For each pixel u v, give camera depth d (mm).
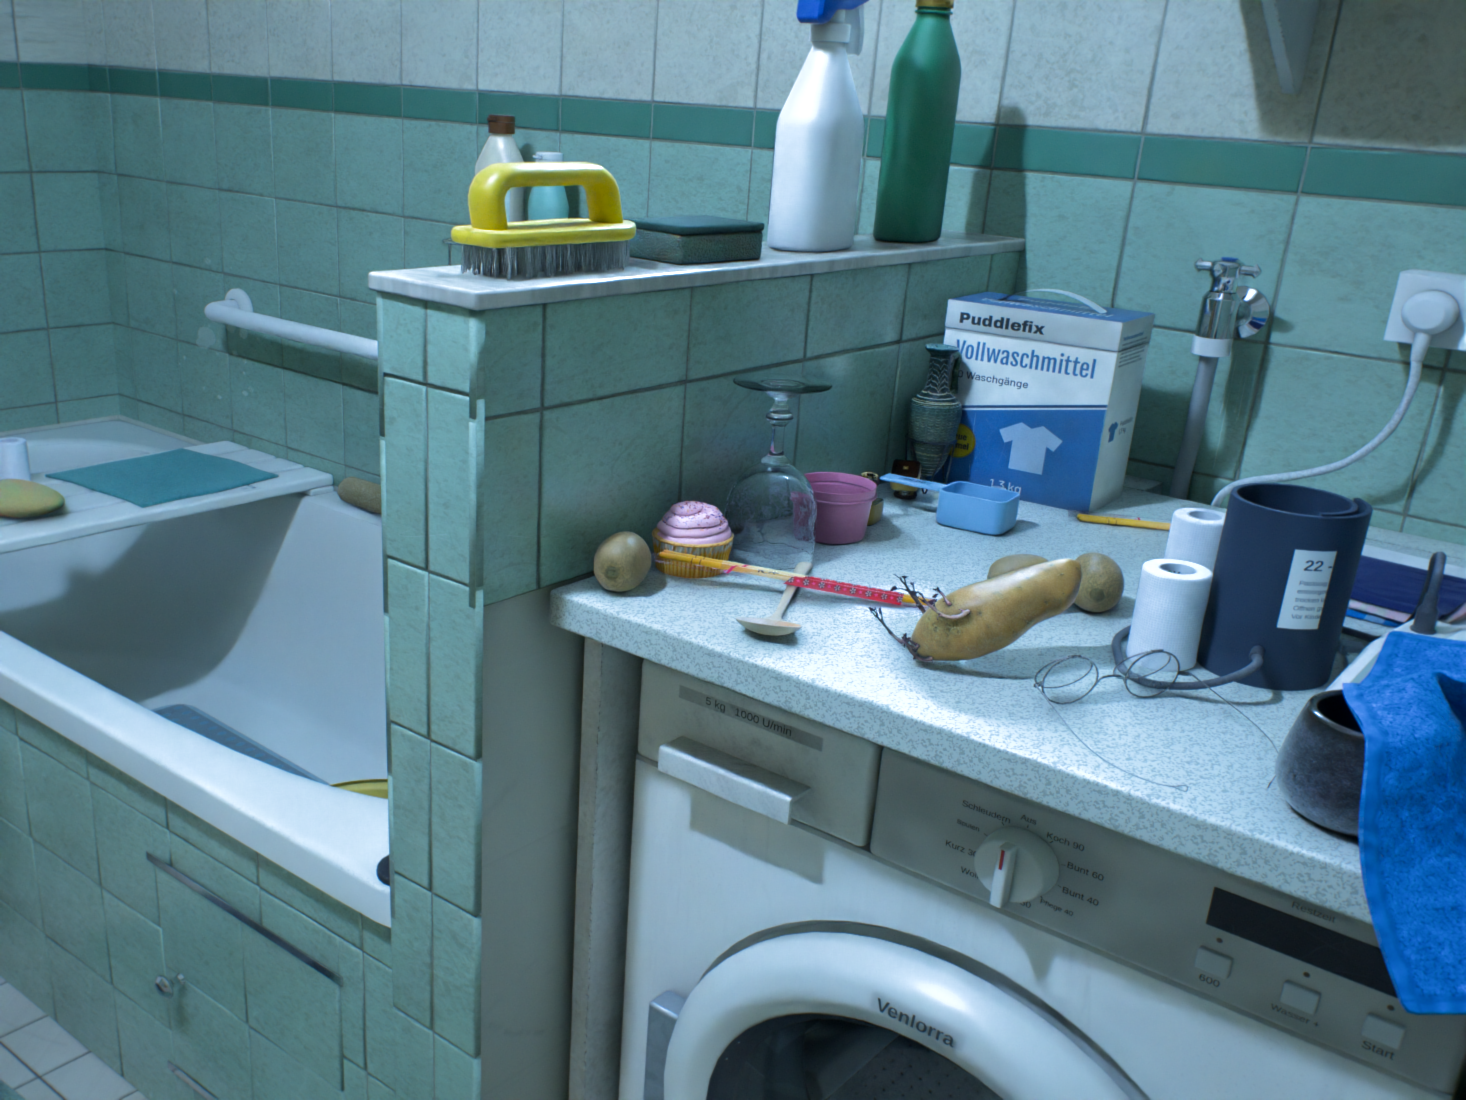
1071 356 1249
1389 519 1285
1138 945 867
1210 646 932
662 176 1705
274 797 1314
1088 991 903
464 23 1846
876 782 972
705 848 1091
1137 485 1391
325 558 2230
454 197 1940
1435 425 1241
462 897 1067
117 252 2518
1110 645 972
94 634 2518
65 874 1607
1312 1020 807
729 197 1651
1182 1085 877
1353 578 899
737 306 1100
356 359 2166
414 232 2009
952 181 1469
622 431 1036
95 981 1632
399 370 955
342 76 2021
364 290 2112
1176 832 754
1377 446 1226
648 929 1158
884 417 1324
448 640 997
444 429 941
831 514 1141
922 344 1340
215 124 2239
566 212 1745
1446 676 736
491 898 1086
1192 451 1349
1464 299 1165
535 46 1779
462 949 1085
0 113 2337
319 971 1291
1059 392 1264
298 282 2208
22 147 2380
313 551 2246
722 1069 1091
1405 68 1186
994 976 957
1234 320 1267
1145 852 847
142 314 2517
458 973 1097
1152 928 857
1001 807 904
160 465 2242
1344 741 709
